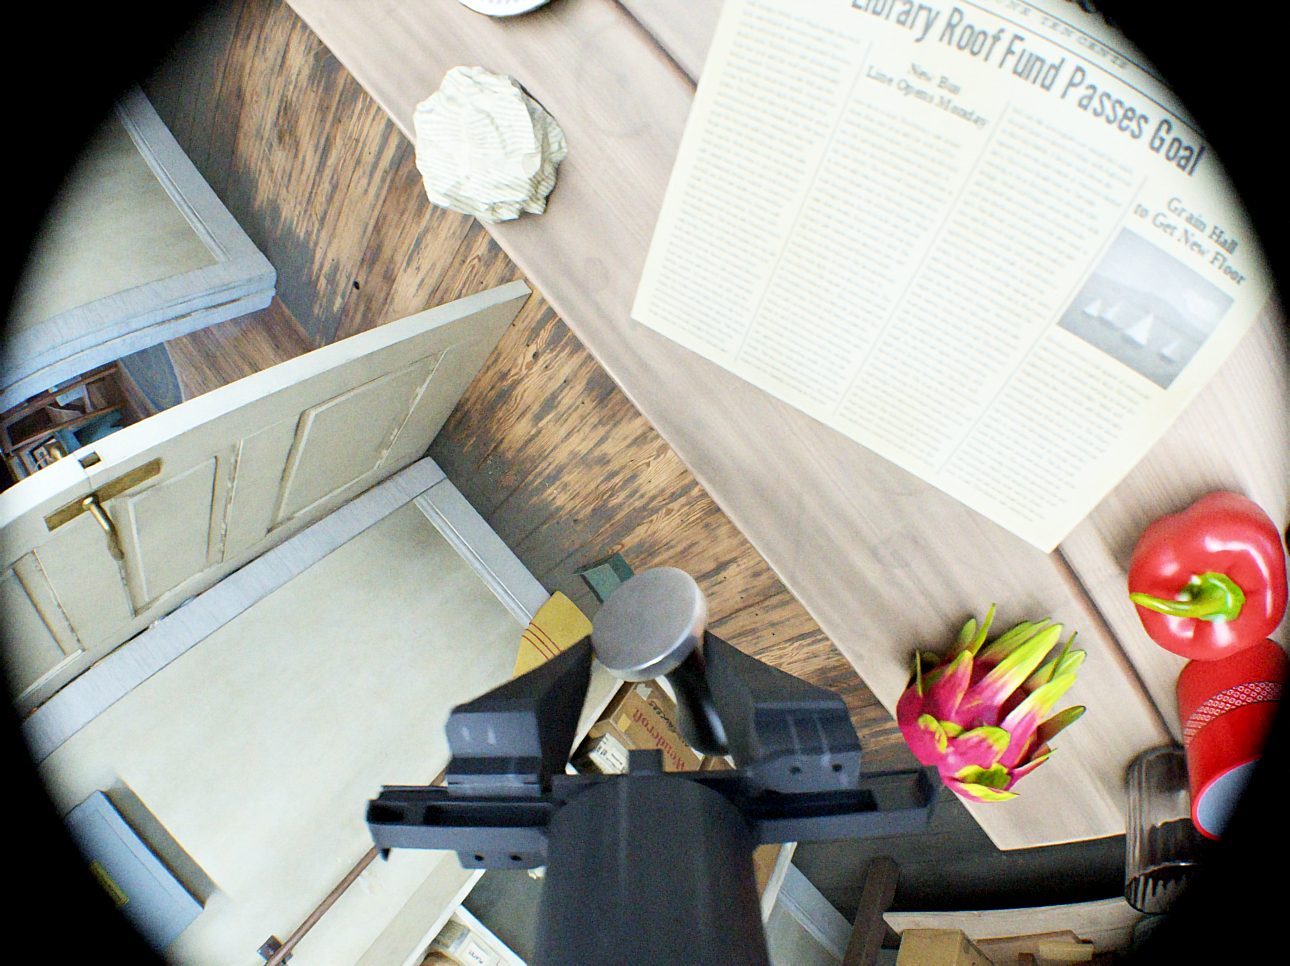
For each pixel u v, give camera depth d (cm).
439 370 139.3
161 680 124.8
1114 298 24.9
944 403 31.4
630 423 146.4
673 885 12.0
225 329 226.8
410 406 147.2
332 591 159.5
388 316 171.8
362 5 37.0
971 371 29.9
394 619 166.8
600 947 10.8
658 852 12.7
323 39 40.1
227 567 140.0
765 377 35.9
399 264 158.9
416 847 16.4
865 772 17.3
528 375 155.5
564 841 14.0
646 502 157.1
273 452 108.2
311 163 156.6
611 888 12.0
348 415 122.9
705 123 30.2
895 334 31.0
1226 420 25.1
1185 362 24.4
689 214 33.2
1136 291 24.2
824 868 202.9
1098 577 32.3
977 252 27.0
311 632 151.4
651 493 154.6
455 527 190.5
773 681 18.1
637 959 10.5
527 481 177.2
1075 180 23.4
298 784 133.6
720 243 33.2
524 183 34.5
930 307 29.4
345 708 148.3
